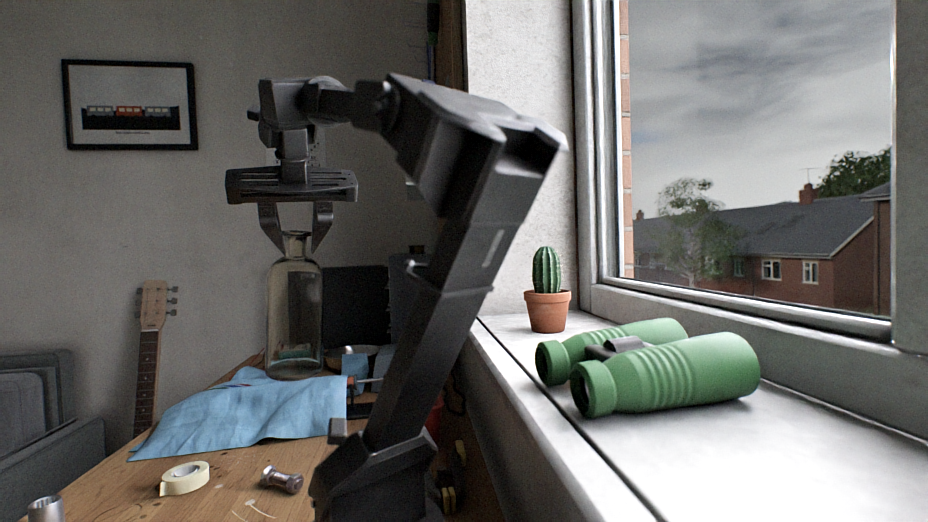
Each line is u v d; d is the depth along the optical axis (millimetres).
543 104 835
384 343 1455
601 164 785
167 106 1528
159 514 552
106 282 1528
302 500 572
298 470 650
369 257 1668
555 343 409
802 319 387
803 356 369
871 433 299
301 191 525
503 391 427
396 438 337
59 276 1504
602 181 786
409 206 1687
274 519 534
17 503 1159
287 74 1602
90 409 1531
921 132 278
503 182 228
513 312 838
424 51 1678
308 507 556
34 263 1491
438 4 1017
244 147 1586
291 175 528
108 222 1523
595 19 777
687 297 546
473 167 224
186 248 1565
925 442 334
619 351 377
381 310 1451
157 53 1532
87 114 1490
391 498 374
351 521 350
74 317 1515
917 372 286
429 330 273
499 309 833
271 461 680
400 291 1138
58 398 1436
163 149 1533
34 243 1489
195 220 1567
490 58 817
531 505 476
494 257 265
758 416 333
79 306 1517
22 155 1476
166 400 1570
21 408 1305
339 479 326
